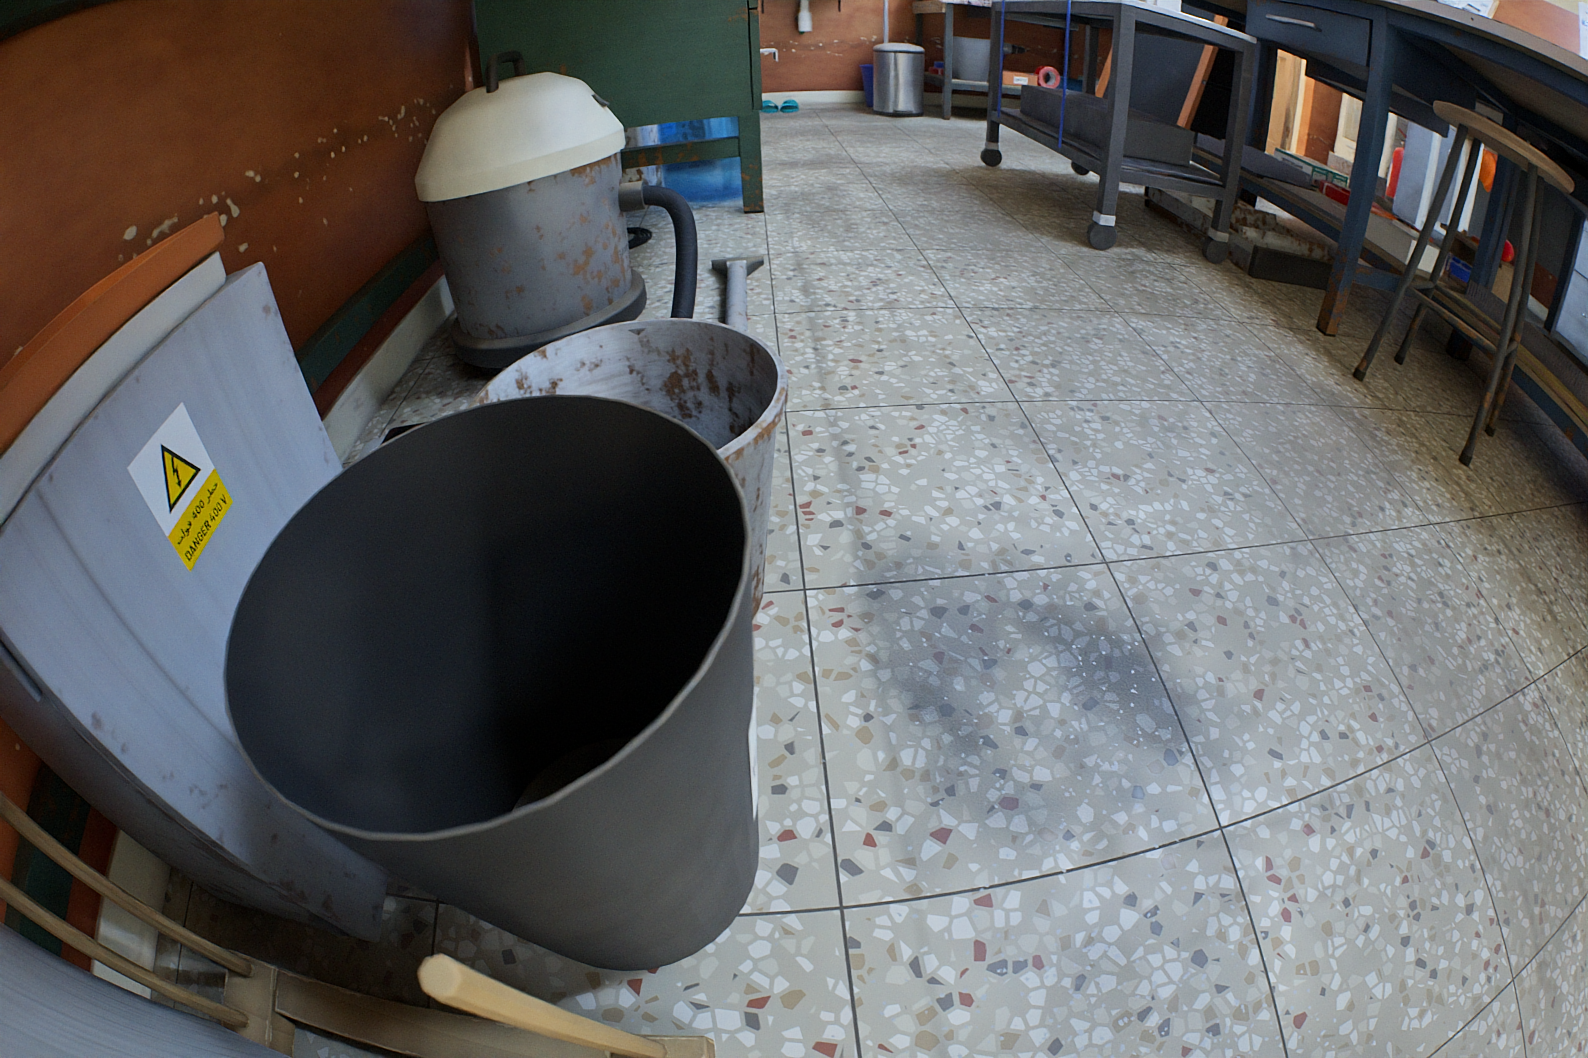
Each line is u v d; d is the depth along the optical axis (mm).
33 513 136
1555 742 397
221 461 289
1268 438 820
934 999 366
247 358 309
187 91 354
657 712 491
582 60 866
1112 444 800
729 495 284
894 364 939
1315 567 634
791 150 2135
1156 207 1670
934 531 690
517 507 370
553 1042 313
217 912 348
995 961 382
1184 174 1226
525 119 687
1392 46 632
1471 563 622
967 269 1221
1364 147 823
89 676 167
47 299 246
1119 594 620
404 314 1005
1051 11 1240
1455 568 618
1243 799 449
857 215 1485
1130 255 1351
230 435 297
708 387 597
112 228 313
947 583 638
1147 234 1498
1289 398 907
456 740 403
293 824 315
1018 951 386
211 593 276
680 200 889
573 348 563
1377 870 373
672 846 250
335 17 585
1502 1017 210
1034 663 566
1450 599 580
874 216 1479
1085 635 586
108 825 298
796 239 1353
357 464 298
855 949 396
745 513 259
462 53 1058
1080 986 361
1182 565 645
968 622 603
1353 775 445
